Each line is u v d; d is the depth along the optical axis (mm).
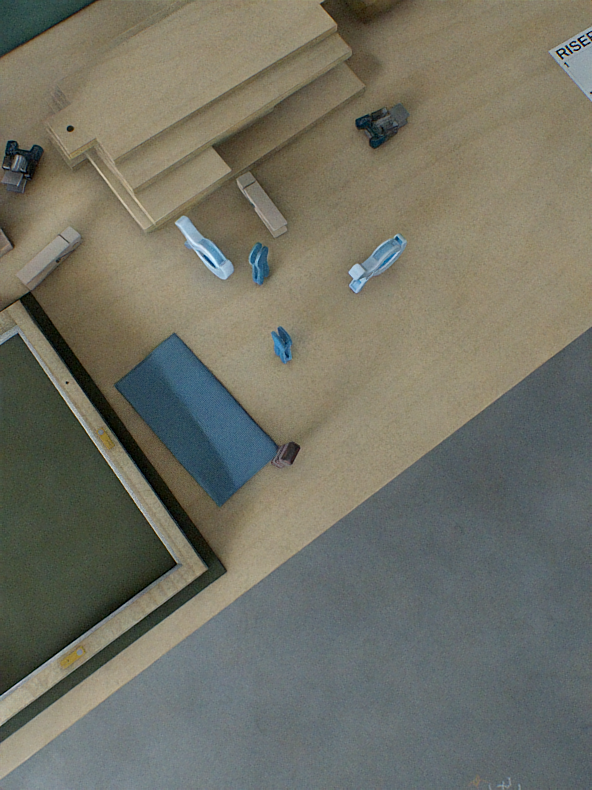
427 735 1582
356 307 879
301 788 1555
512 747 1576
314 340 868
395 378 856
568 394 1783
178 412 842
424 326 873
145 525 807
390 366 860
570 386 1788
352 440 837
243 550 804
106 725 1586
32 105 952
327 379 856
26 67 1061
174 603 786
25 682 757
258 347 866
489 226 908
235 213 912
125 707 1596
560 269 893
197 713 1593
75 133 873
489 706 1598
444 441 1752
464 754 1573
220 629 1639
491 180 925
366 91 959
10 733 752
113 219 909
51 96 928
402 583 1666
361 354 864
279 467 813
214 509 816
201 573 783
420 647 1630
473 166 930
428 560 1679
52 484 819
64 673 747
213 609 788
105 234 904
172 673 1614
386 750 1574
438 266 894
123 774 1561
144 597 767
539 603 1655
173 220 905
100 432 809
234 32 911
